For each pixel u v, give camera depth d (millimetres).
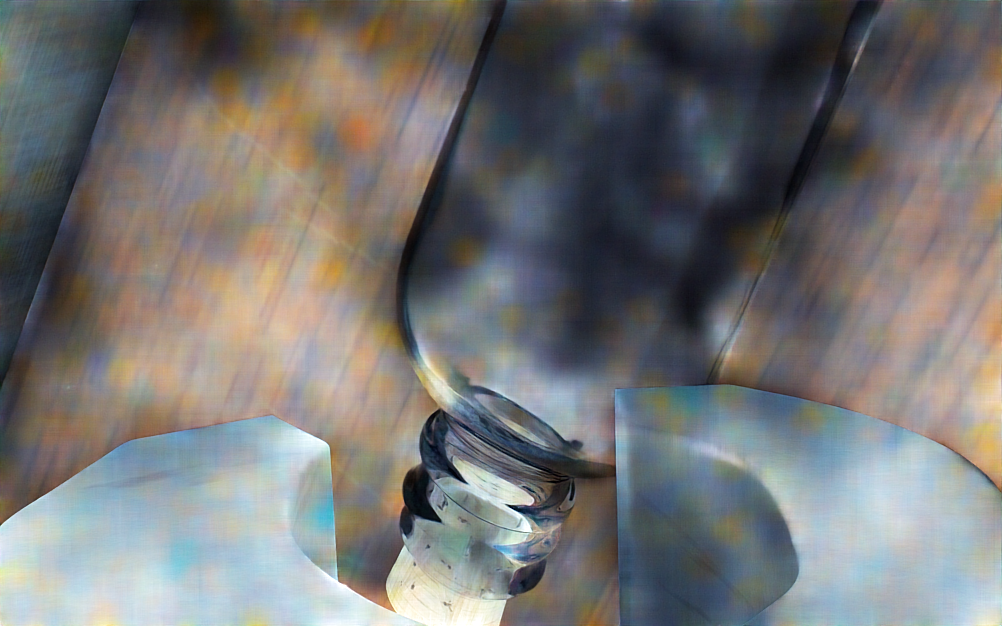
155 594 155
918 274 273
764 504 171
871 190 274
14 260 334
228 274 319
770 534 170
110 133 323
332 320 313
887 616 147
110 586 157
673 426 193
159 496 179
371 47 301
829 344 280
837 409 198
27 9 301
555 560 304
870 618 147
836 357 280
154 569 160
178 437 209
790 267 281
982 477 170
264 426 209
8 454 344
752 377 286
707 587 185
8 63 304
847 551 156
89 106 329
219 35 312
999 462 273
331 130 307
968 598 149
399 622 149
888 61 270
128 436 333
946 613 147
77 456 338
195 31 313
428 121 300
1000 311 270
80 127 330
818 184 277
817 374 282
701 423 193
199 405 326
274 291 316
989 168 267
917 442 180
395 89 301
